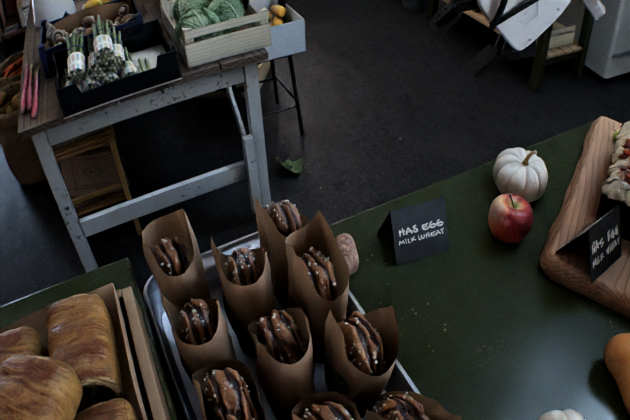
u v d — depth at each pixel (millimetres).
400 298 785
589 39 2944
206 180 1962
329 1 4000
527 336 726
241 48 1699
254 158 1969
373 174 2452
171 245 639
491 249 849
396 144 2616
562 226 827
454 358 707
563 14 3172
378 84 3040
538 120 2768
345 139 2654
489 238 867
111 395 449
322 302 599
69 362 433
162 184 2444
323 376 692
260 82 2746
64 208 1724
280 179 2443
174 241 650
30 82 1653
